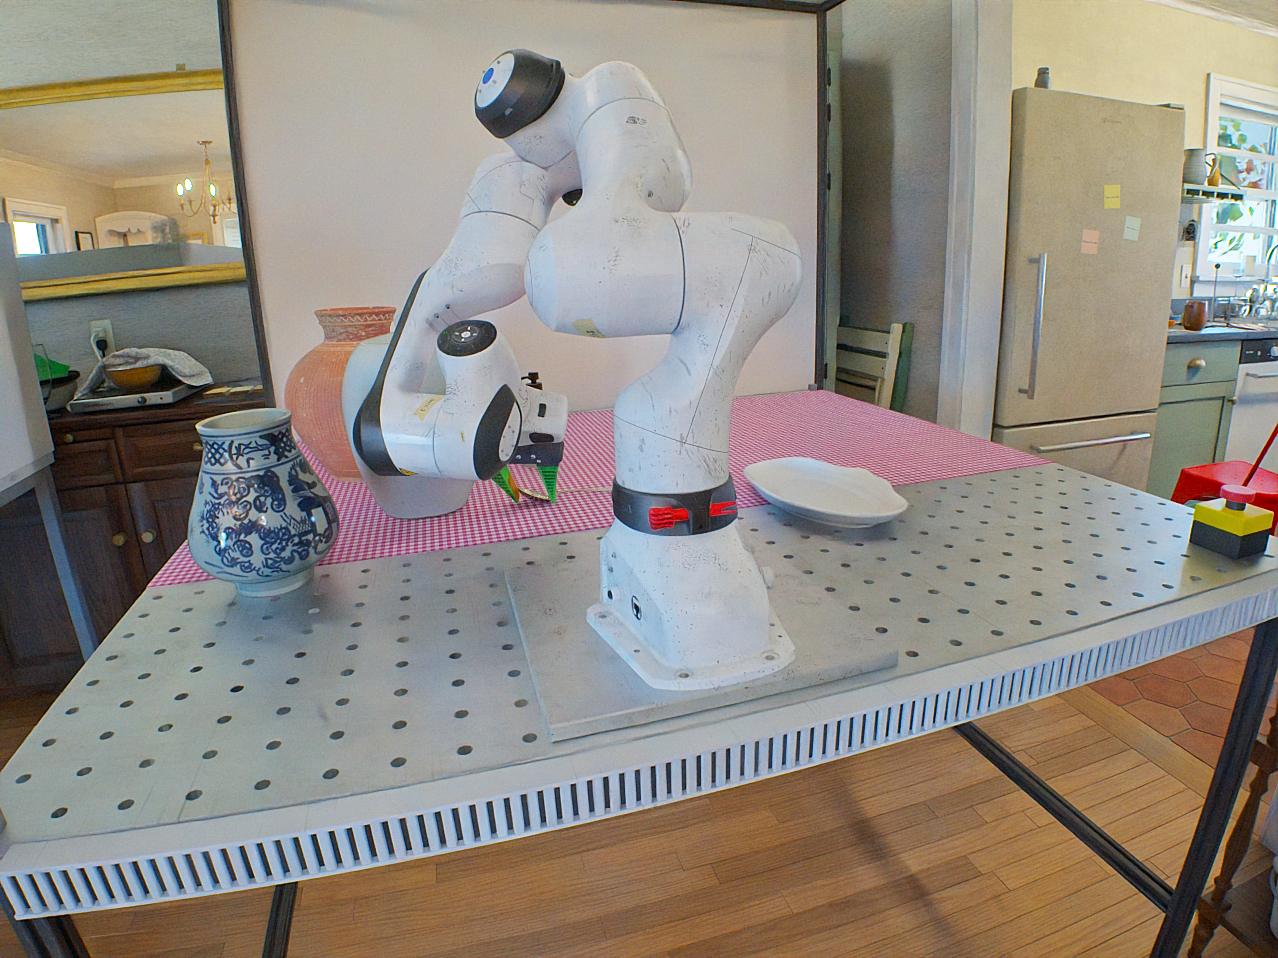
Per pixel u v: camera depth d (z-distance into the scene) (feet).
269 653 2.259
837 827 4.912
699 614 1.962
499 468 2.614
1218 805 3.001
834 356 7.964
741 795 5.287
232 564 2.480
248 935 4.075
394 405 2.555
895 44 7.335
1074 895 4.137
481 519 3.454
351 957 3.962
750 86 5.653
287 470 2.598
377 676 2.121
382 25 4.780
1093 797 4.953
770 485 3.663
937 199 7.094
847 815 5.018
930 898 4.248
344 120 4.880
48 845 1.418
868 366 8.061
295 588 2.733
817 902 4.294
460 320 2.836
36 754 1.716
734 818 5.058
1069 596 2.427
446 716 1.920
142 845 1.443
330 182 4.963
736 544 2.127
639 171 2.074
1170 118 7.072
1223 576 2.486
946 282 7.046
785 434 4.894
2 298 4.646
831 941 4.007
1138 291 7.525
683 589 1.993
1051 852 4.501
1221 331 8.638
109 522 5.909
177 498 6.012
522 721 1.892
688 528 2.076
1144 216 7.291
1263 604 2.395
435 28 4.887
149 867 1.429
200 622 2.473
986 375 7.145
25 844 1.414
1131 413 8.053
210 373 6.934
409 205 5.164
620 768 1.711
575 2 5.109
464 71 5.024
